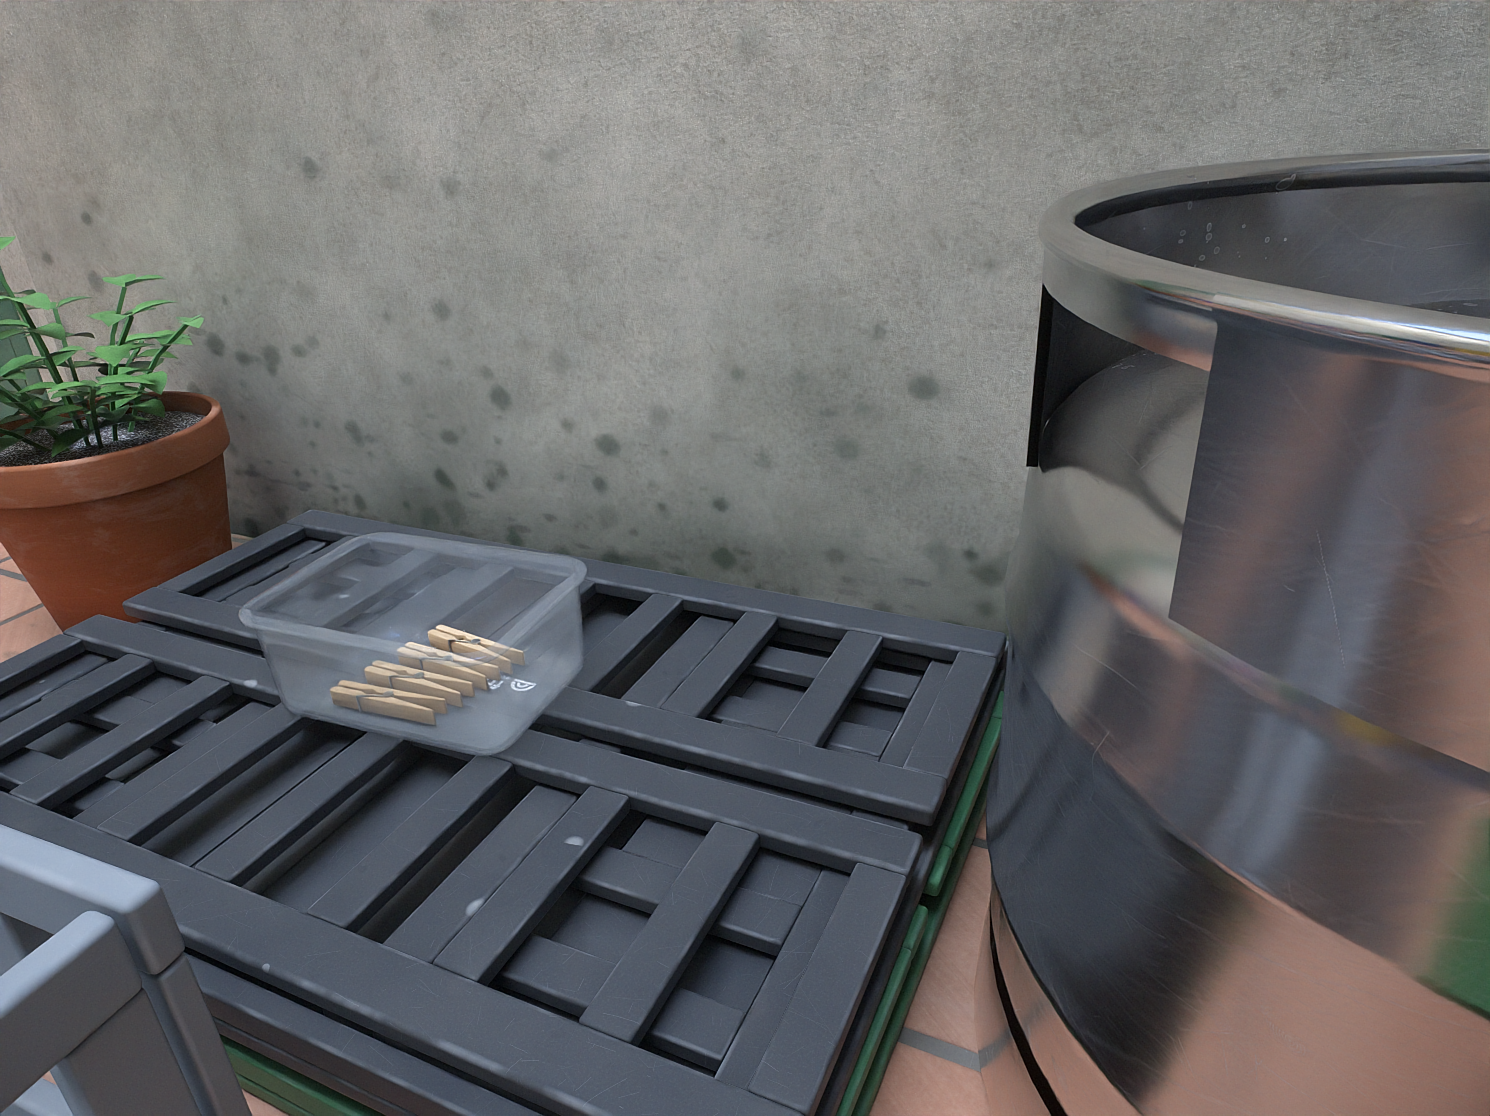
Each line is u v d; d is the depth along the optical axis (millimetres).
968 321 597
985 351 600
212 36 761
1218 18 481
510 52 656
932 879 489
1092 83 516
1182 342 224
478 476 833
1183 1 484
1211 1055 267
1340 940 220
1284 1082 248
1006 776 375
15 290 1014
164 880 453
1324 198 444
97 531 764
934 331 608
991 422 617
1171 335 227
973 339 600
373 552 804
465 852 503
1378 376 184
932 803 477
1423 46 452
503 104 674
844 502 687
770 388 675
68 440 762
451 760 573
